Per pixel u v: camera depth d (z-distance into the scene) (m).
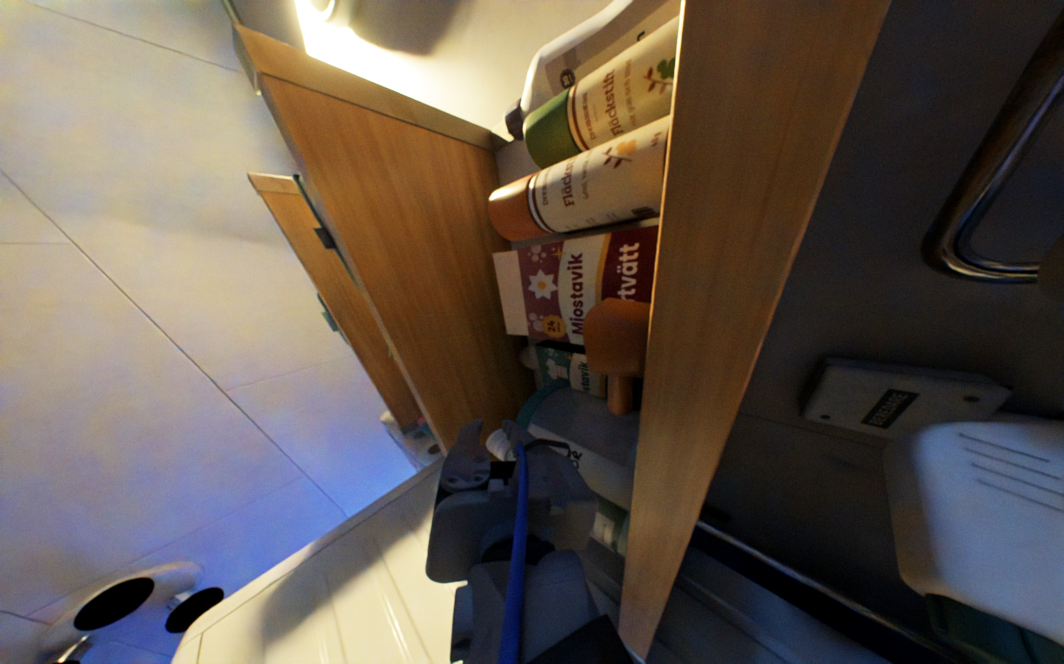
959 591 0.062
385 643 0.300
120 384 0.672
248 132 0.736
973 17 0.129
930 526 0.073
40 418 0.602
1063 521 0.065
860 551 0.285
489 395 0.454
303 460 1.023
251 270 0.801
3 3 0.485
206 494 0.839
